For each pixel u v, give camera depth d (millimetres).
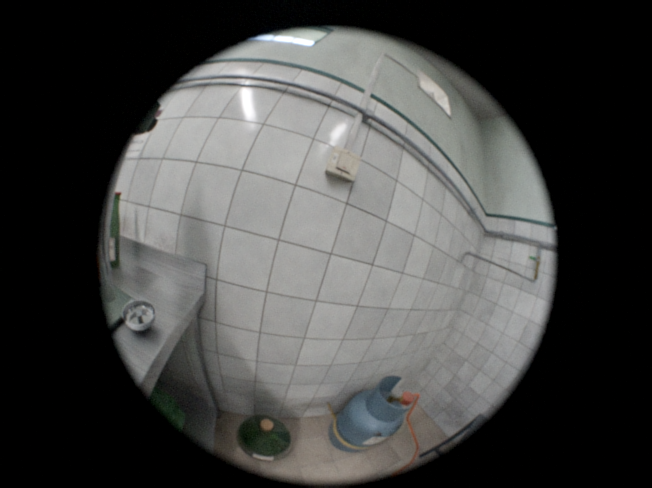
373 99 363
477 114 569
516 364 262
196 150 261
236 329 405
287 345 470
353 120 369
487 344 546
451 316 814
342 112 353
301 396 563
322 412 663
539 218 302
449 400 575
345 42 235
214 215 327
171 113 171
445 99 467
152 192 235
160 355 115
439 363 834
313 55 250
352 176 381
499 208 641
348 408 482
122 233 200
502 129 409
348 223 440
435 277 629
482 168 675
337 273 464
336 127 363
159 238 276
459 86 411
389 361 681
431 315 699
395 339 638
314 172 380
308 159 367
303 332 476
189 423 195
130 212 206
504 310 513
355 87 332
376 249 487
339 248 448
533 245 363
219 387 425
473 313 739
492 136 551
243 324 409
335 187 406
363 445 334
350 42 238
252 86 247
